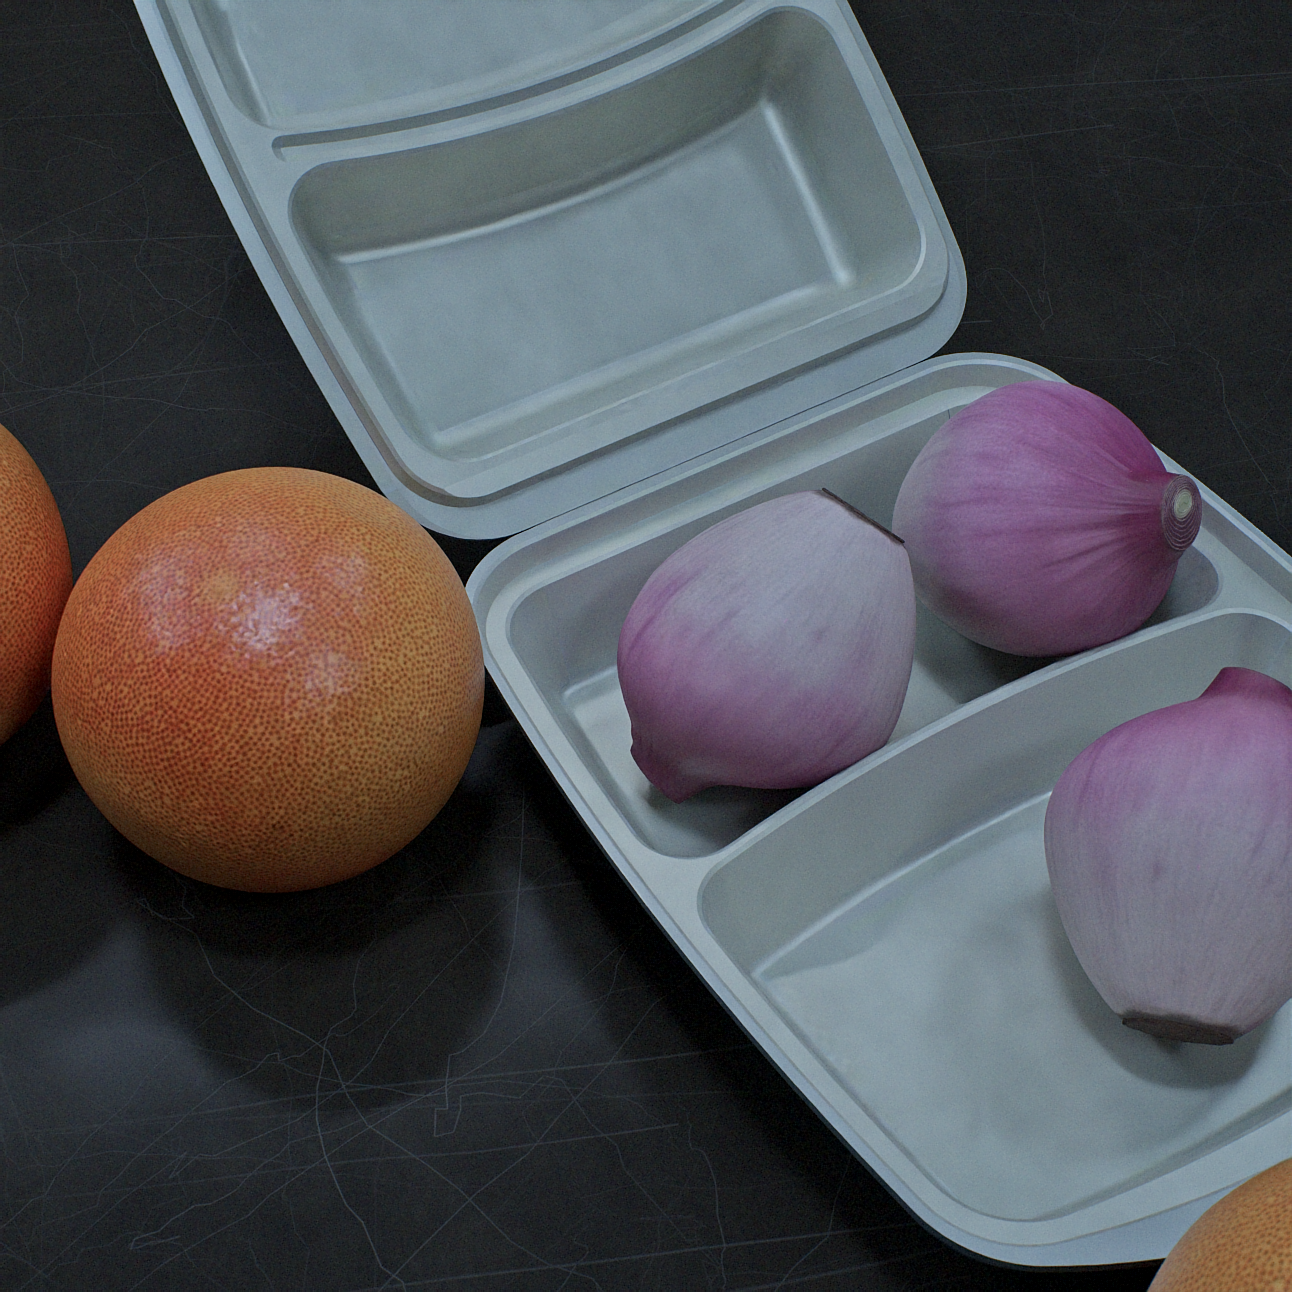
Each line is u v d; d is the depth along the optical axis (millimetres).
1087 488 490
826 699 467
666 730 479
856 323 561
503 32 583
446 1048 469
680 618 473
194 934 492
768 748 470
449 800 518
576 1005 476
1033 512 489
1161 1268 367
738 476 549
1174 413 610
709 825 507
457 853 506
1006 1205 436
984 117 718
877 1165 404
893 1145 415
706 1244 435
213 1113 459
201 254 675
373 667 446
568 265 572
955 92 729
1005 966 477
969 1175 441
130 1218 442
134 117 731
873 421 564
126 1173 450
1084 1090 454
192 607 444
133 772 447
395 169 540
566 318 569
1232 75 732
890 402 565
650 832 506
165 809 448
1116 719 513
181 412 622
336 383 523
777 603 466
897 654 480
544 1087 462
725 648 466
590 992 478
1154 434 604
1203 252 663
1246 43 746
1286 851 423
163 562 451
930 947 481
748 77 591
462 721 469
